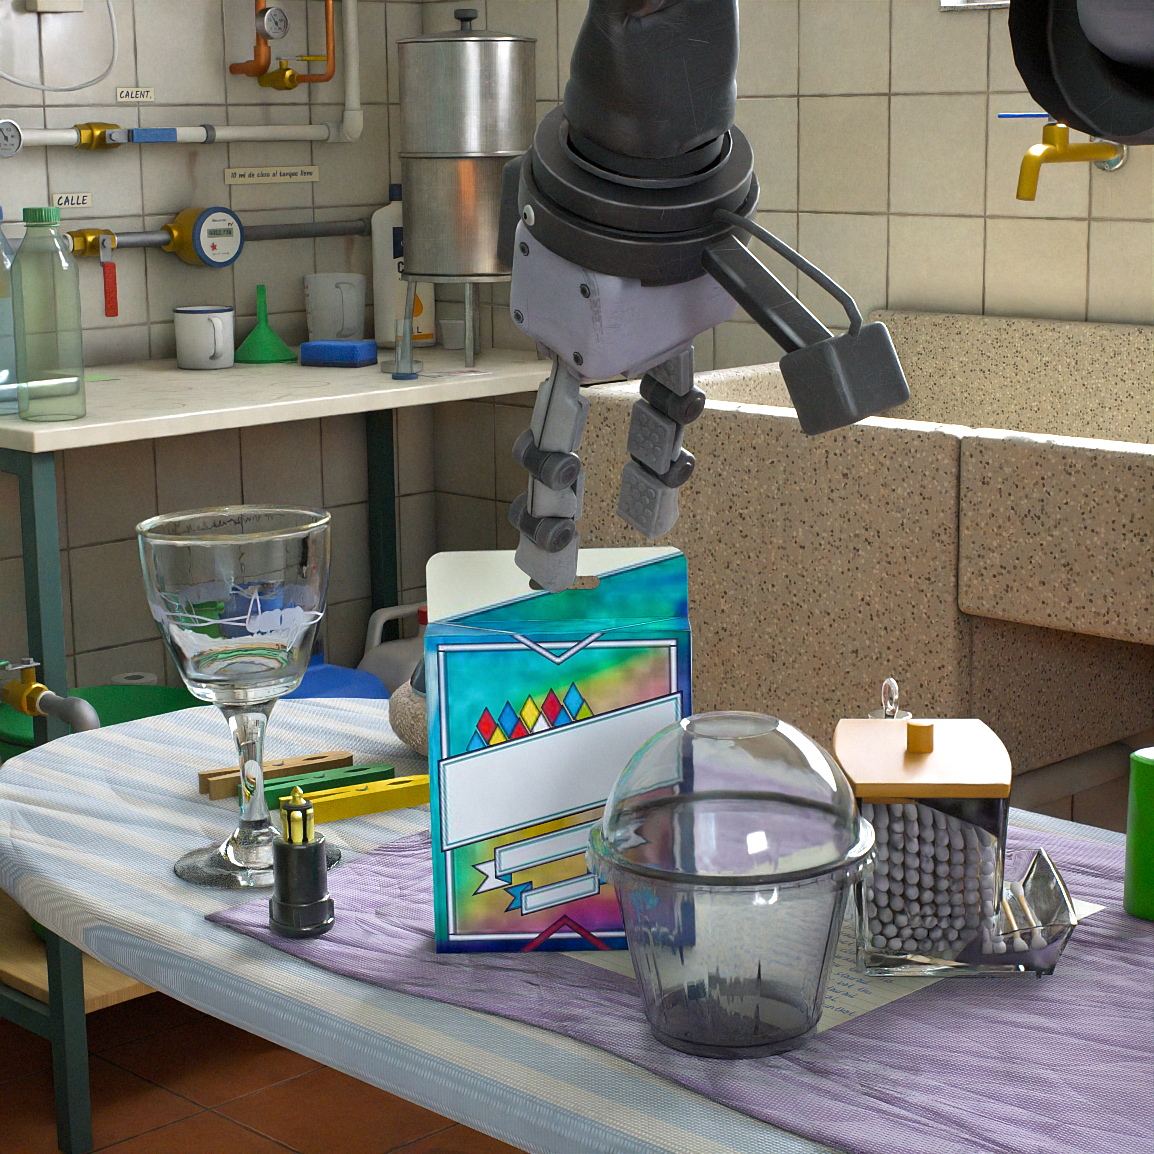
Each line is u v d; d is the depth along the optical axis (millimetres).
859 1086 738
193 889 939
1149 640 2131
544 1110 733
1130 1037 775
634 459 779
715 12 652
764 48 3115
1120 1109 719
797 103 3089
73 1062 2720
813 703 2427
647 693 839
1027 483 2199
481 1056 768
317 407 2830
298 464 3522
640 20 632
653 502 775
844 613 2380
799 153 3099
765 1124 714
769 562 2441
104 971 2828
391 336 3412
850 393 634
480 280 3127
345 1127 2805
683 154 657
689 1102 730
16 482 3185
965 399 2914
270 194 3422
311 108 3455
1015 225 2876
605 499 2600
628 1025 789
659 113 645
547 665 837
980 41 2874
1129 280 2774
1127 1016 793
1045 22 326
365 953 860
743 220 655
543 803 848
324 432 3549
